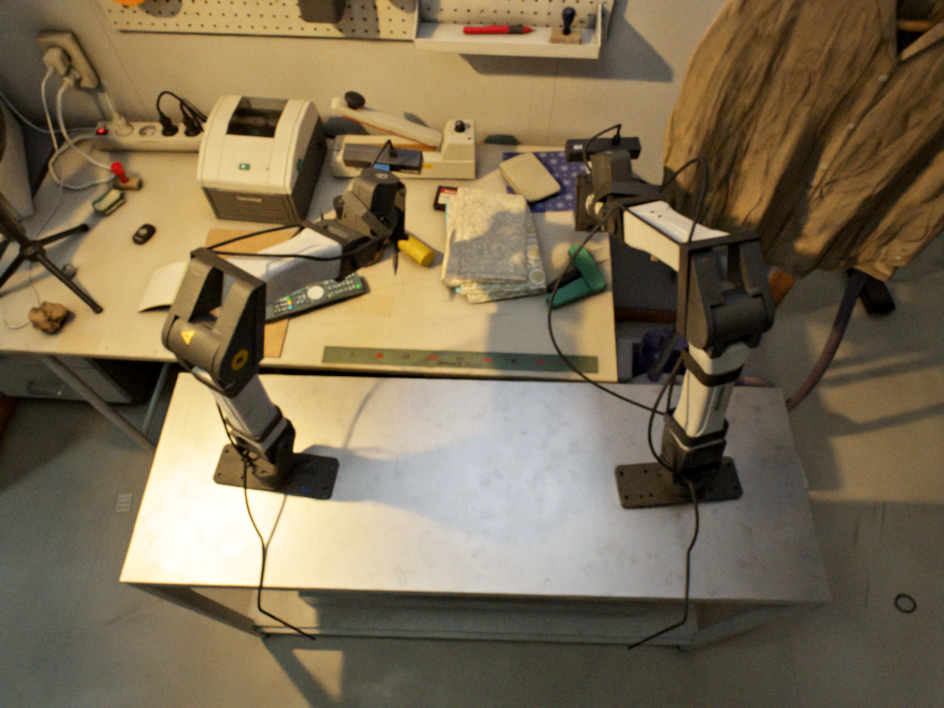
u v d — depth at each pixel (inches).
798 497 41.43
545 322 48.95
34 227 53.72
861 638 64.41
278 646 64.09
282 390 45.31
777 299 77.12
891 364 80.27
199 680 62.54
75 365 66.60
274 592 61.09
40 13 50.86
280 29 50.05
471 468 42.43
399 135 53.73
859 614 65.55
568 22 45.93
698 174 40.34
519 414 44.38
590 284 49.67
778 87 34.71
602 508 41.08
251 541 40.03
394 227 40.94
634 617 59.98
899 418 76.56
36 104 58.82
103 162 57.53
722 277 31.72
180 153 58.09
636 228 36.10
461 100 55.75
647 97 54.33
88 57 54.16
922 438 75.27
